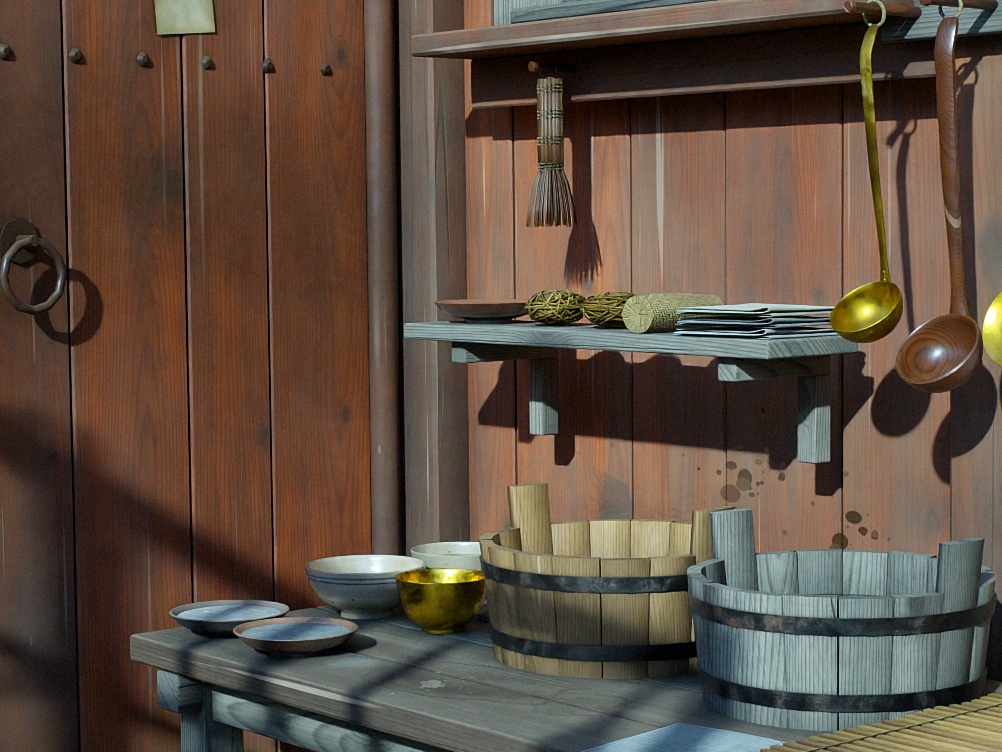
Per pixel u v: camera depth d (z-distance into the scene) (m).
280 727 2.619
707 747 2.156
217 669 2.630
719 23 2.620
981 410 2.490
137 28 2.961
